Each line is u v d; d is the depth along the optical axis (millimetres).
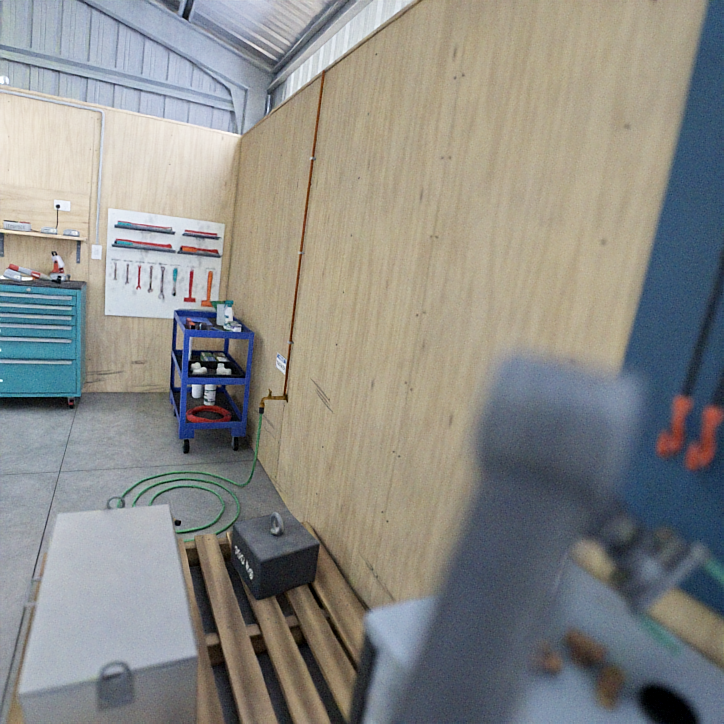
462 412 1290
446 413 1353
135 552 1375
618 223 873
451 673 264
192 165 3783
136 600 1187
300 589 1766
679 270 756
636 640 717
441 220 1388
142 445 3088
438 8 1403
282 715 1381
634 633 733
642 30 817
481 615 267
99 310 3761
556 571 256
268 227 3056
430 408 1424
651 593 551
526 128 1084
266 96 3958
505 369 299
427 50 1457
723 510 686
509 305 1137
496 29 1171
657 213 803
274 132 3015
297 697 1302
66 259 3545
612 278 886
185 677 1055
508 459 287
